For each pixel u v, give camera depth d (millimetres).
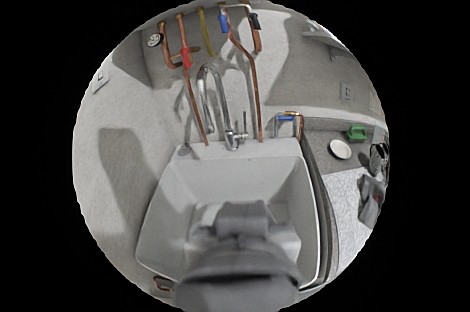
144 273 302
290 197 658
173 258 488
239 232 80
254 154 561
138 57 355
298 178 551
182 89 510
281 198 698
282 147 563
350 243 185
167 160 649
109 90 265
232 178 640
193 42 369
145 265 270
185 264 526
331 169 387
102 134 273
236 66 434
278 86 465
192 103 514
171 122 624
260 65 420
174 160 618
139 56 358
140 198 442
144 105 472
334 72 354
